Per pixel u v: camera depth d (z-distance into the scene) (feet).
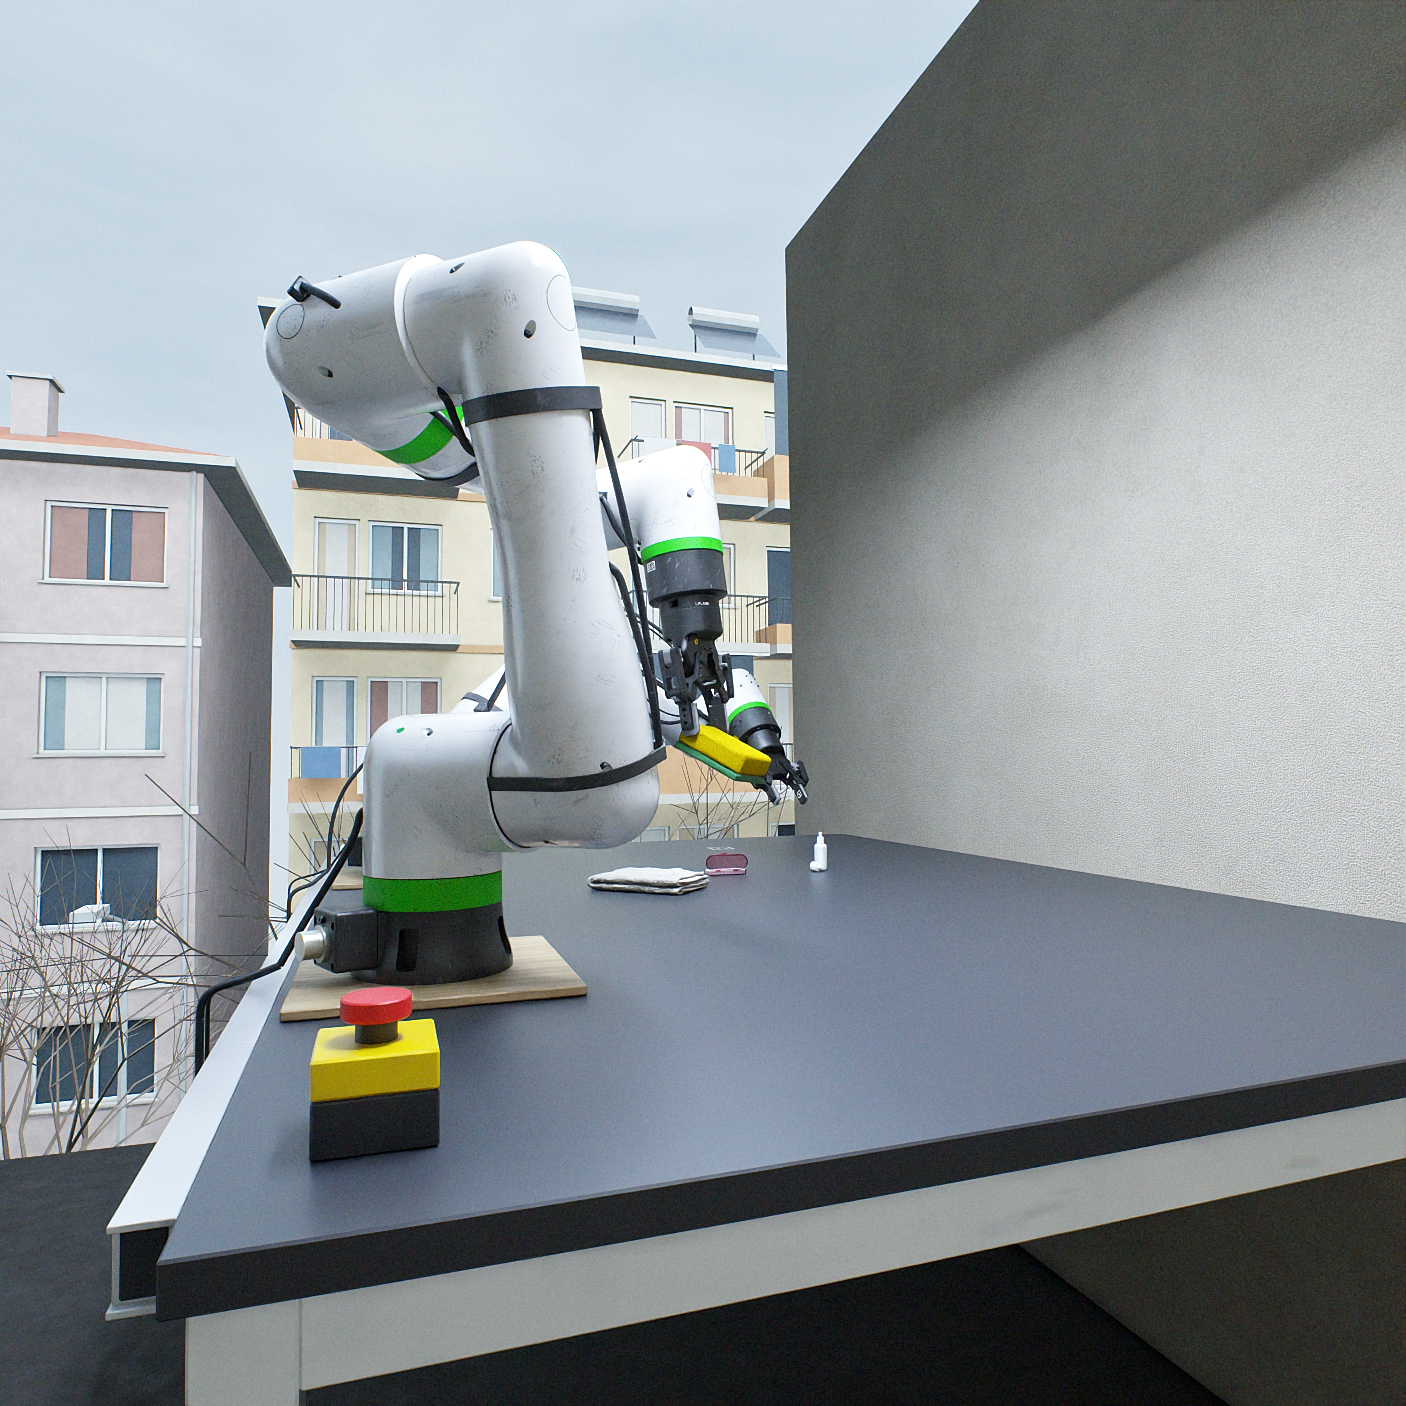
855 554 8.866
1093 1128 1.842
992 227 6.869
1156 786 5.368
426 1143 1.712
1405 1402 3.994
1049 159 6.272
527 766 2.718
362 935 2.832
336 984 2.843
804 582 9.949
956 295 7.305
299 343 2.601
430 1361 1.461
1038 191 6.379
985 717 6.918
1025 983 2.898
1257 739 4.741
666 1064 2.173
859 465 8.802
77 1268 6.358
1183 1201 1.943
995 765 6.799
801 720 9.995
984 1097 1.938
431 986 2.809
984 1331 5.585
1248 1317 4.744
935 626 7.560
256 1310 1.388
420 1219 1.446
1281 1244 4.575
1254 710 4.759
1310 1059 2.142
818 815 9.583
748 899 4.678
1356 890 4.243
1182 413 5.206
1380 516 4.151
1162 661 5.333
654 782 2.812
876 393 8.503
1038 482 6.368
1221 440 4.959
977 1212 1.786
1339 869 4.321
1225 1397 4.866
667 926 3.954
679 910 4.364
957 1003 2.676
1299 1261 4.482
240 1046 2.368
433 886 2.882
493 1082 2.062
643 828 2.816
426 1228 1.440
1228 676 4.910
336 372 2.598
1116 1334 5.531
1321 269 4.420
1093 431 5.870
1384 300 4.135
